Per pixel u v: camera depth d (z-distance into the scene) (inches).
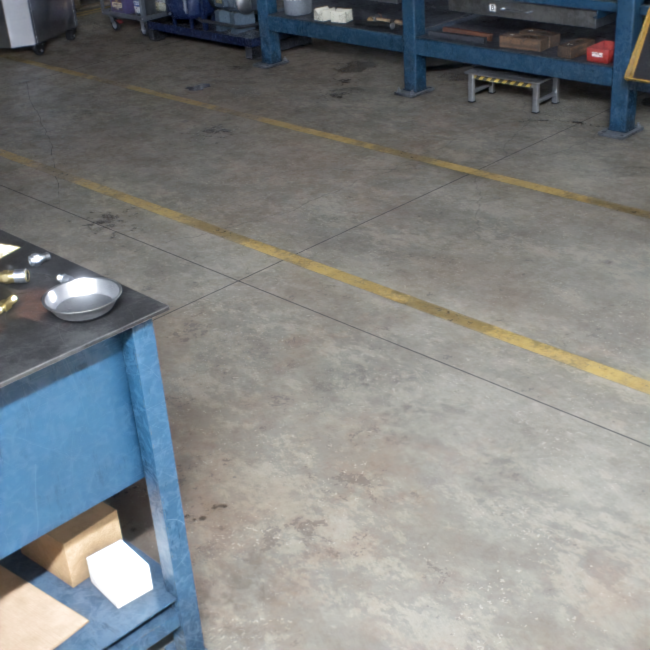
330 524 110.52
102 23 346.52
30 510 79.03
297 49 297.28
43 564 94.98
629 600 97.93
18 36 305.15
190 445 125.21
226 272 167.84
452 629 96.12
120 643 88.53
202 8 306.61
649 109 228.19
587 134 216.15
